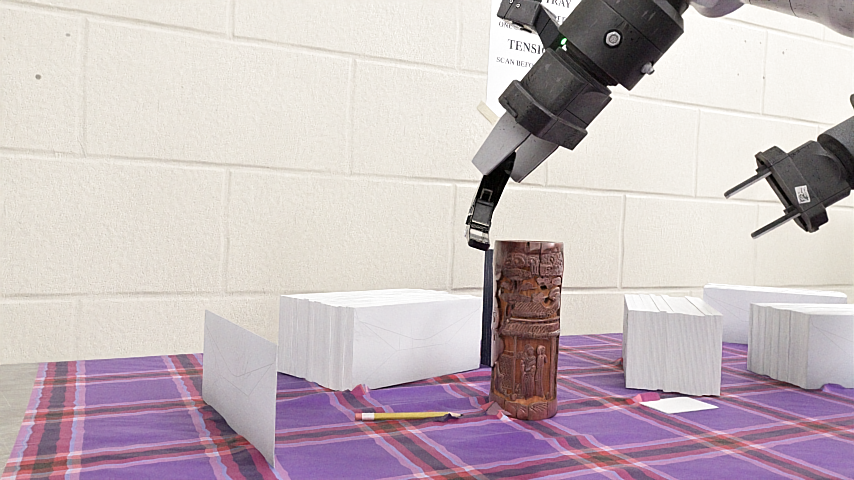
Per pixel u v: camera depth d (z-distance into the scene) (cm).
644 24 55.9
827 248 170.8
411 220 120.3
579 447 65.5
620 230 141.4
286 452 61.2
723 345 128.8
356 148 115.3
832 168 86.6
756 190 158.9
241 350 65.2
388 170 118.0
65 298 97.0
